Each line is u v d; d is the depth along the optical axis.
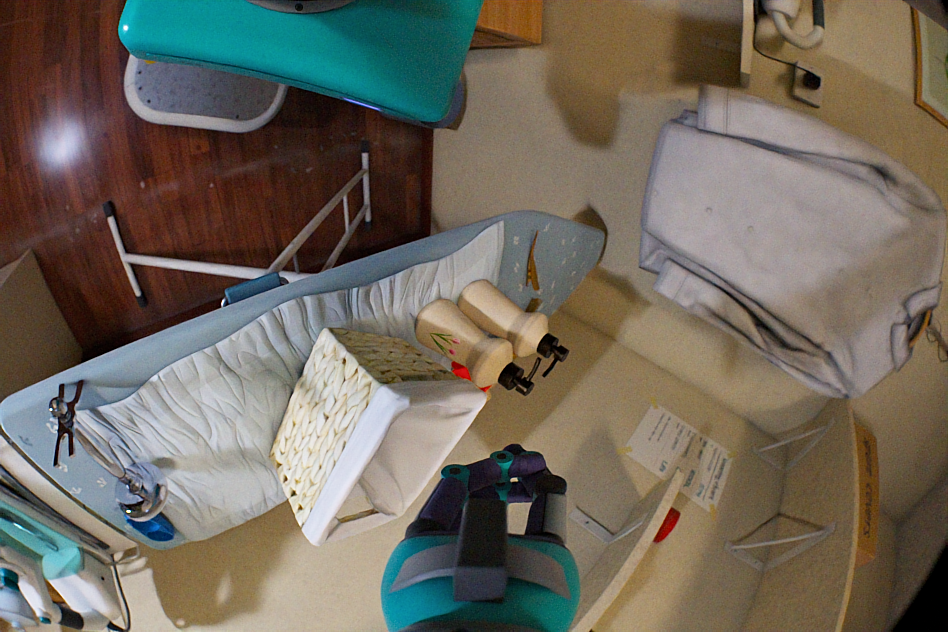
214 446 0.310
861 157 0.190
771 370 0.549
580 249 0.748
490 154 1.129
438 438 0.375
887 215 0.167
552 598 0.066
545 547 0.088
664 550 0.396
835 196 0.262
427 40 0.241
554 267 0.685
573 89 0.800
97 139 0.582
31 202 0.478
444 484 0.139
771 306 0.419
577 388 0.798
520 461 0.156
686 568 0.345
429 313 0.429
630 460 0.597
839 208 0.259
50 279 0.593
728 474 0.498
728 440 0.580
